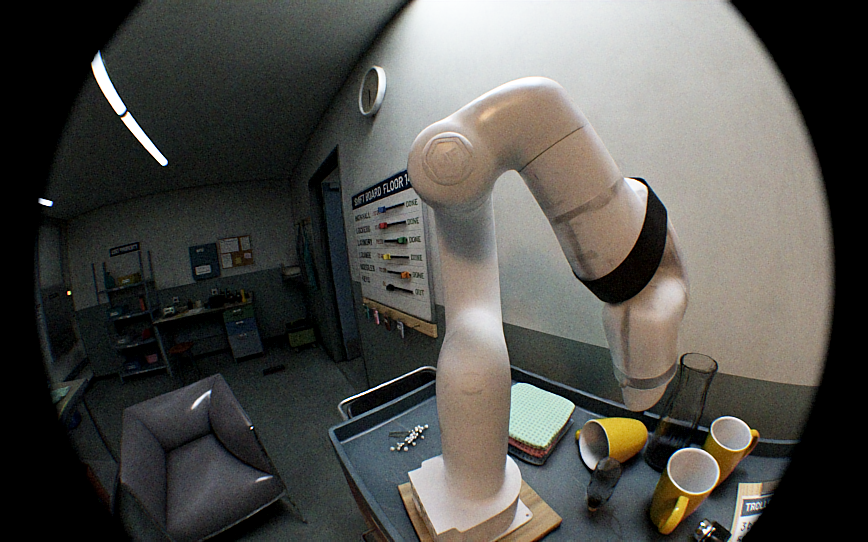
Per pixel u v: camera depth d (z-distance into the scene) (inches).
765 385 7.89
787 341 6.51
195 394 38.74
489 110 6.86
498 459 9.37
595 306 20.18
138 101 27.13
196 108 43.99
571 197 7.04
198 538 17.34
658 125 13.07
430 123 32.80
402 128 38.23
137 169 56.70
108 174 45.17
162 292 96.57
